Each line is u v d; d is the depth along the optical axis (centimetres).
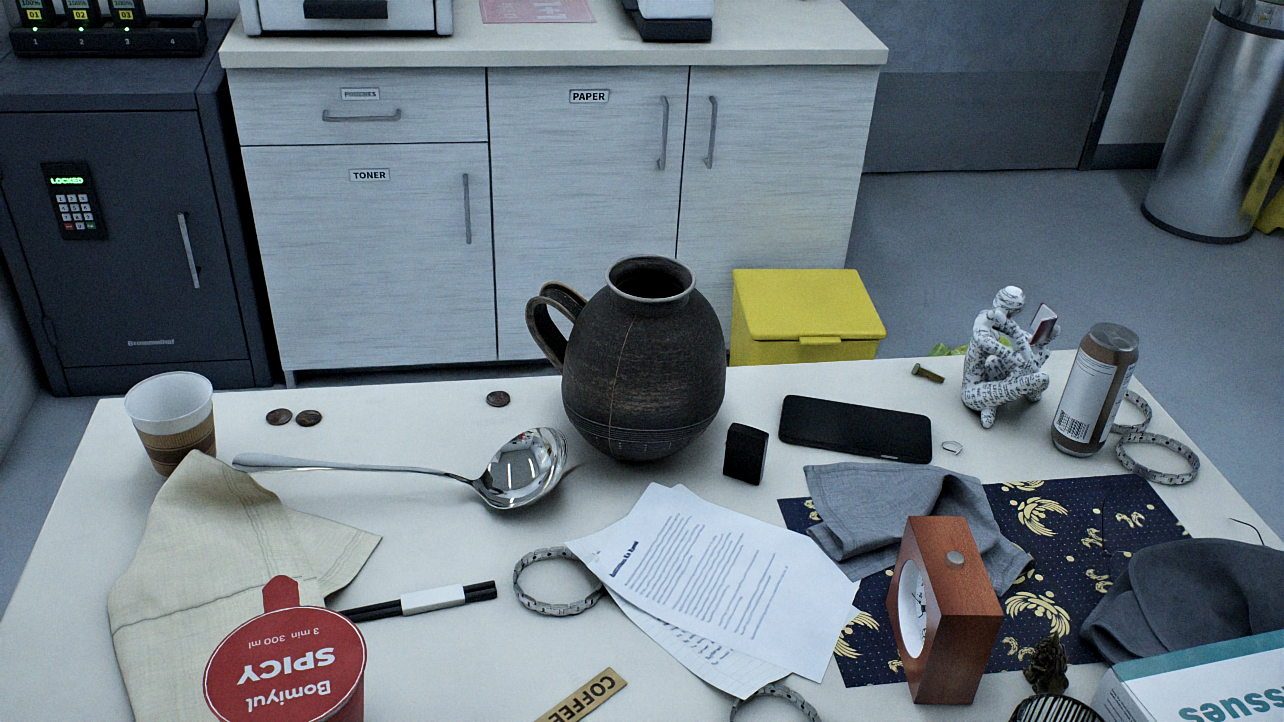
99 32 193.9
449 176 199.0
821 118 203.9
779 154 207.0
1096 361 97.6
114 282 204.3
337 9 179.1
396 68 185.6
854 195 215.1
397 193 199.4
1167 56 319.5
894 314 260.6
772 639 83.3
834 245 221.4
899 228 298.8
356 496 94.5
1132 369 97.9
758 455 96.3
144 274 204.3
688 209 211.0
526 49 185.5
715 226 214.3
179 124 188.5
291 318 211.6
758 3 215.4
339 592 85.2
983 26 304.9
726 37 196.4
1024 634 85.0
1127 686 72.6
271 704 63.8
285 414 103.0
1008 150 330.2
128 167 191.6
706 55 190.9
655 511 94.5
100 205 194.9
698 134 201.8
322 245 203.3
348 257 205.6
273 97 185.2
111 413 102.4
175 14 202.1
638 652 81.7
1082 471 102.4
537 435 97.3
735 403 108.6
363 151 193.5
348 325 214.6
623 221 210.3
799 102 201.2
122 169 191.6
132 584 81.9
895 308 263.0
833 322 200.4
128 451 98.0
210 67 195.4
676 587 87.3
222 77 192.5
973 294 270.5
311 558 87.6
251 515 91.2
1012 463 102.9
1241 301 274.3
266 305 221.3
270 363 222.5
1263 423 230.9
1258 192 293.4
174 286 206.8
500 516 93.3
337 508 93.1
